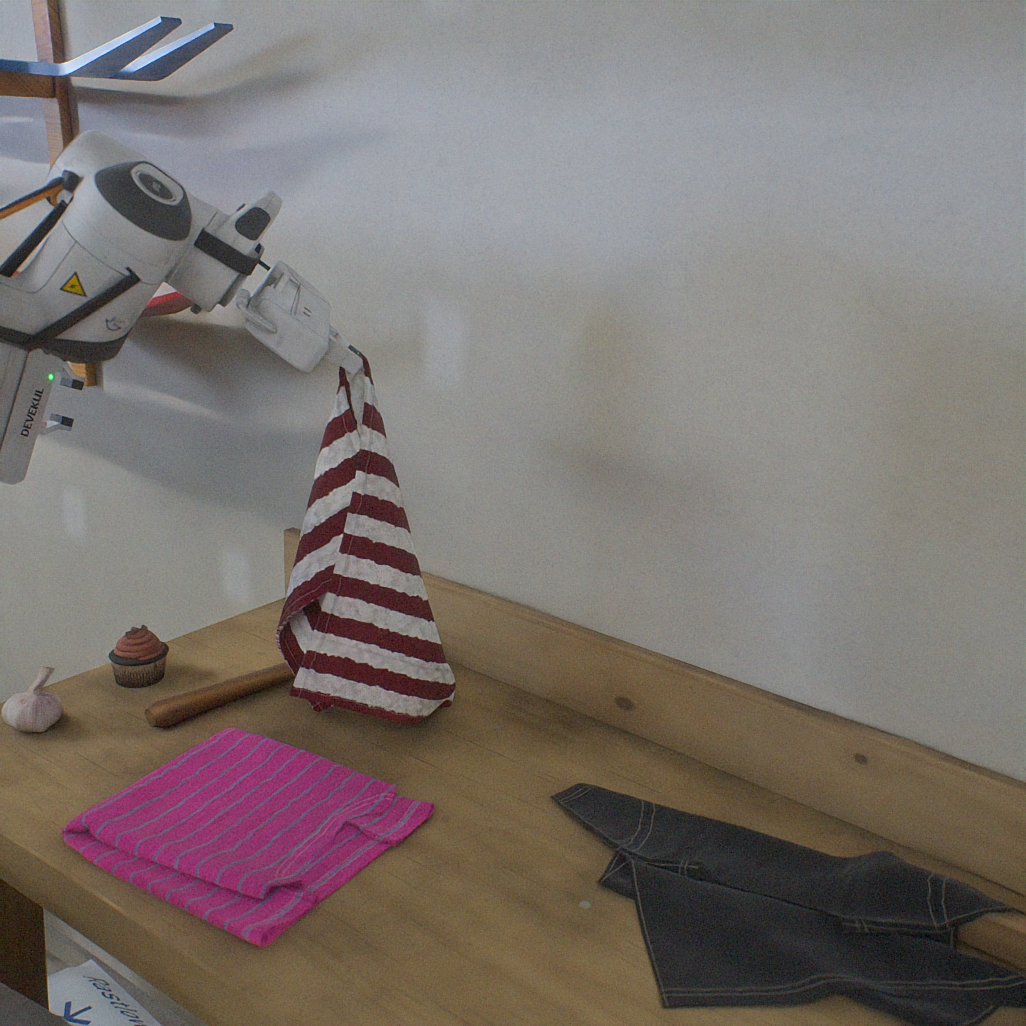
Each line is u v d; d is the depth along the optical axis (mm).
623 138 1254
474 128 1370
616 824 1206
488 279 1405
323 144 1522
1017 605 1111
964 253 1072
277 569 1770
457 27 1355
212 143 1649
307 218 1569
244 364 1713
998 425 1085
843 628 1221
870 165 1105
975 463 1105
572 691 1425
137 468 1931
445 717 1407
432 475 1531
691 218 1225
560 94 1290
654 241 1257
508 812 1227
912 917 1060
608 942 1050
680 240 1238
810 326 1172
